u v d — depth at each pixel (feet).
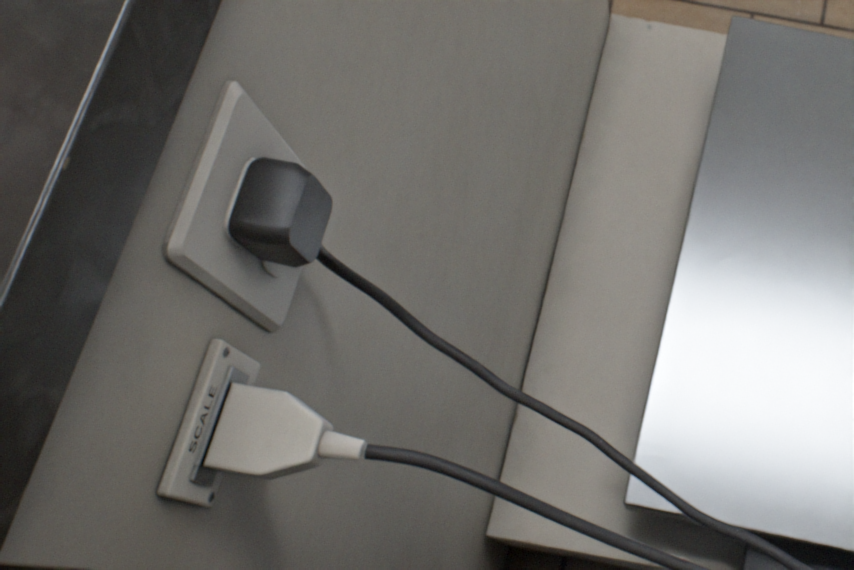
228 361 1.423
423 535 2.757
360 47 1.730
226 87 1.312
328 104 1.642
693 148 4.169
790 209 3.644
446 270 2.506
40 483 1.092
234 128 1.324
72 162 0.994
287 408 1.413
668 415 3.374
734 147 3.715
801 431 3.380
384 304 1.703
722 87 3.794
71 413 1.123
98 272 1.066
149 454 1.297
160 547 1.367
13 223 0.959
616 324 3.904
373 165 1.887
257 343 1.542
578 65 3.815
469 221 2.641
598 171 4.113
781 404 3.406
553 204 3.808
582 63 3.893
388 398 2.230
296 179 1.368
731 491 3.303
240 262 1.405
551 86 3.383
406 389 2.352
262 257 1.414
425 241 2.291
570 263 3.976
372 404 2.129
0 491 0.979
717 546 3.650
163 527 1.365
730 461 3.335
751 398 3.408
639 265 3.988
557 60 3.407
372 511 2.264
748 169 3.688
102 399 1.175
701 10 5.106
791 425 3.385
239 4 1.317
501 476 3.692
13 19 1.029
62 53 1.019
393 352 2.206
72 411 1.124
